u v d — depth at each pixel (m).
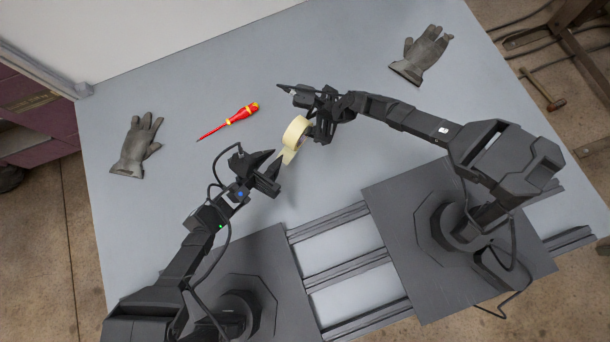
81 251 1.700
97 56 0.985
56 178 1.842
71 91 1.028
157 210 0.933
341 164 0.915
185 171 0.960
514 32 1.785
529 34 1.783
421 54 0.971
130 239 0.917
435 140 0.481
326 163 0.921
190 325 0.789
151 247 0.903
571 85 1.680
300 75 1.013
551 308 1.399
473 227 0.602
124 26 0.924
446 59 0.976
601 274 1.417
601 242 1.453
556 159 0.384
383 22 1.038
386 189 0.835
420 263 0.775
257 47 1.061
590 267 1.429
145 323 0.380
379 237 0.846
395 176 0.842
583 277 1.421
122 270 0.893
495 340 1.387
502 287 0.733
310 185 0.907
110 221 0.939
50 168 1.865
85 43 0.928
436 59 0.964
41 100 1.262
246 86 1.022
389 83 0.973
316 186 0.904
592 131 1.600
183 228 0.910
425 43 0.981
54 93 1.252
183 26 1.002
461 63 0.967
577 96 1.660
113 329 0.382
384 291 0.807
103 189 0.971
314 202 0.892
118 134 1.021
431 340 1.412
